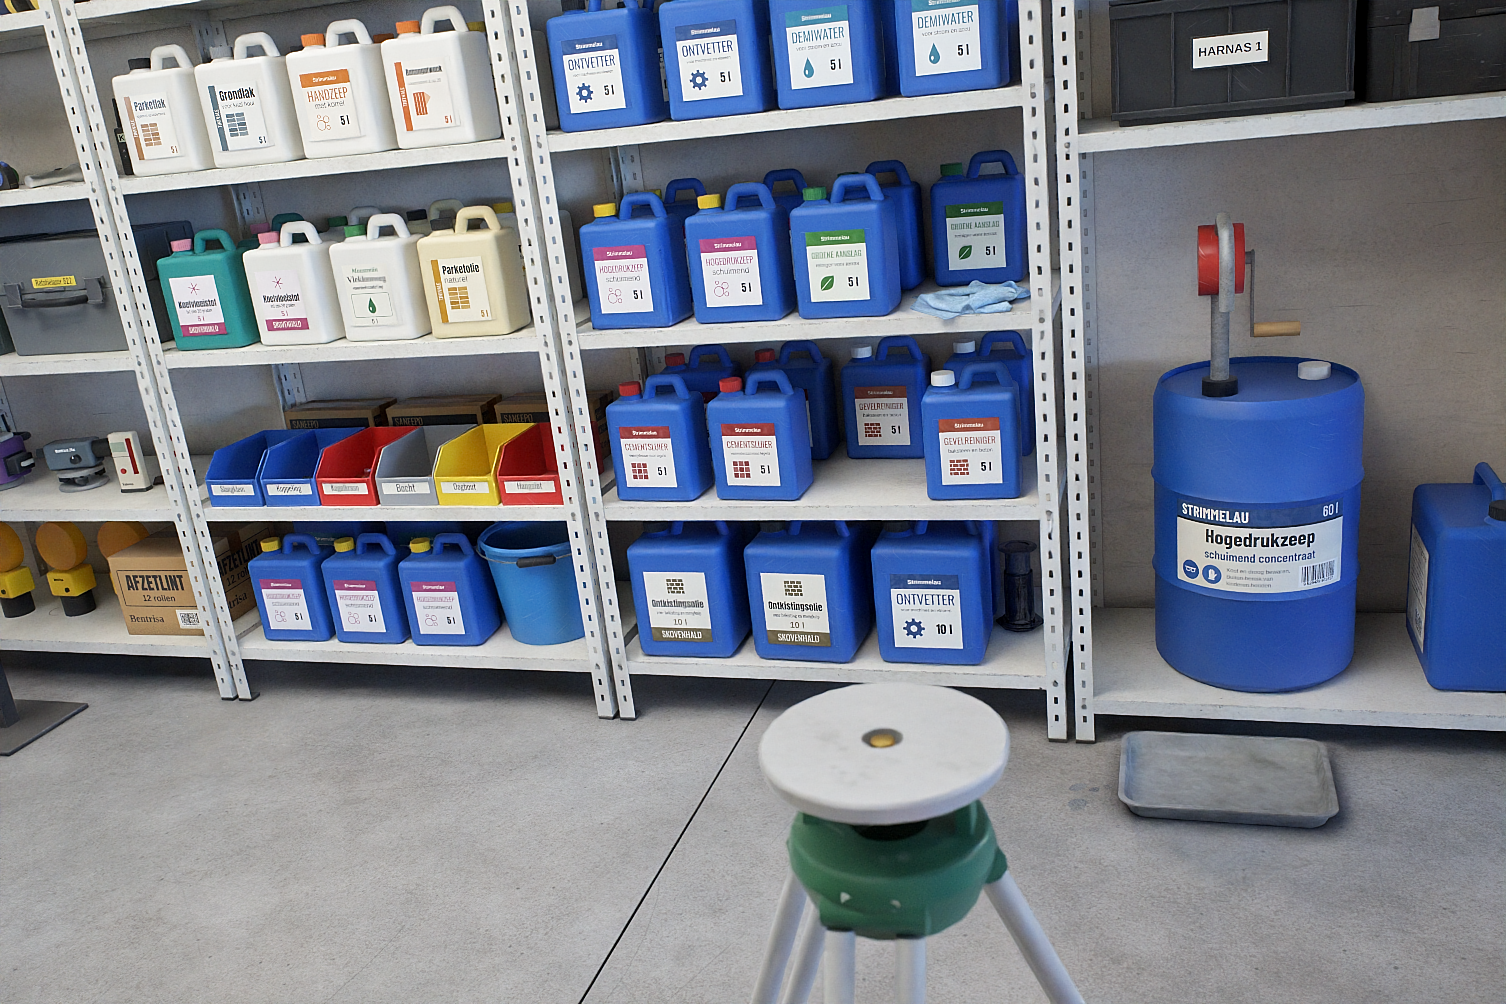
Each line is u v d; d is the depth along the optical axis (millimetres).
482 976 2142
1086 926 2098
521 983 2114
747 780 2647
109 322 3104
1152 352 2806
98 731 3204
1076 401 2415
